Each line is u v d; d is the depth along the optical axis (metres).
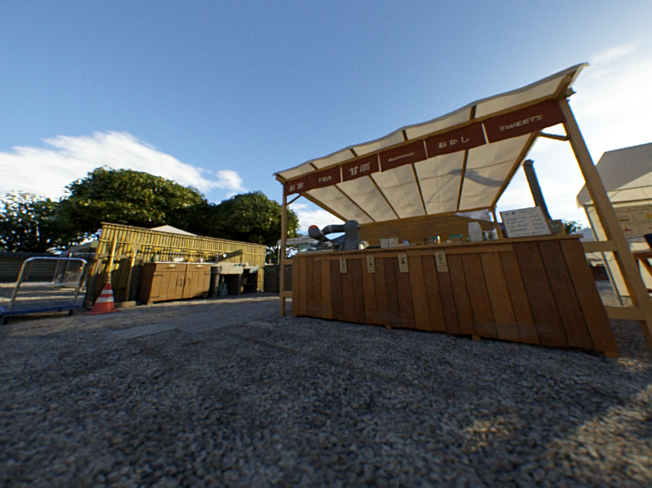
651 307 0.984
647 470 0.453
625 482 0.427
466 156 2.022
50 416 0.649
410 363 1.021
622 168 2.070
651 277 2.369
